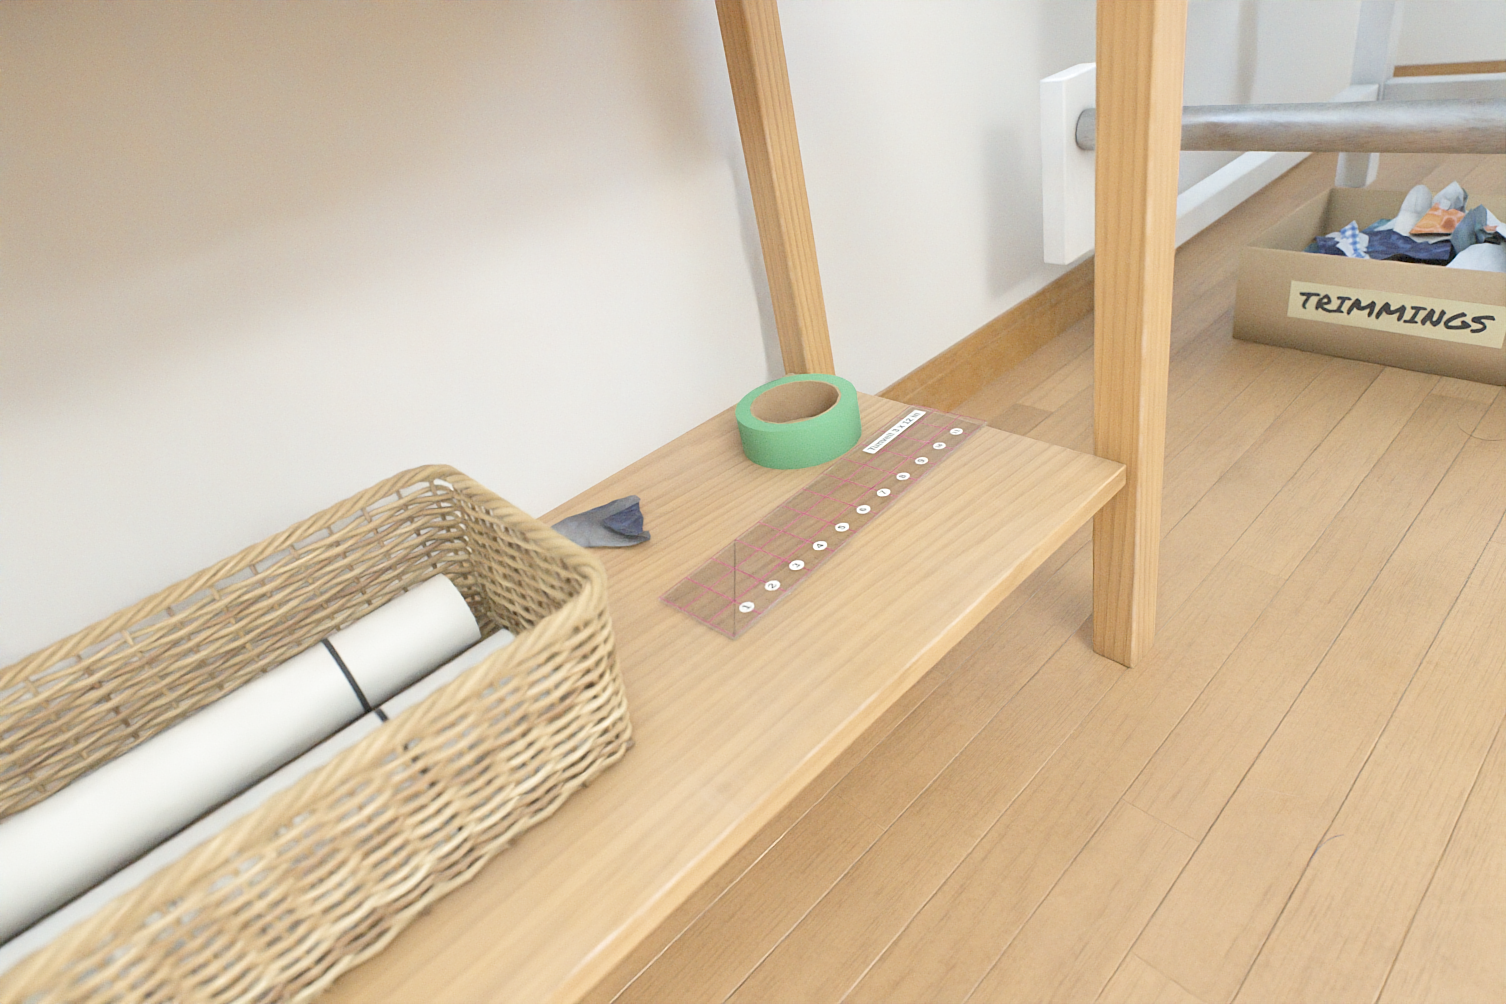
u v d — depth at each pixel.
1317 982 0.502
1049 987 0.526
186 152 0.543
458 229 0.669
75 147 0.507
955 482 0.654
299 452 0.634
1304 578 0.779
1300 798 0.600
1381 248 1.090
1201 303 1.306
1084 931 0.551
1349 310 1.060
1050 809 0.629
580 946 0.390
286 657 0.540
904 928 0.578
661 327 0.822
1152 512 0.663
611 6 0.706
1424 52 1.962
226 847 0.325
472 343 0.701
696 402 0.875
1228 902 0.549
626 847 0.430
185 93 0.535
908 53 0.949
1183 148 0.864
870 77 0.920
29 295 0.510
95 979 0.310
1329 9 1.701
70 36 0.493
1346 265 1.041
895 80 0.946
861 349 1.025
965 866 0.603
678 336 0.839
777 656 0.527
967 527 0.603
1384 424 0.956
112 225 0.528
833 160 0.915
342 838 0.365
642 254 0.787
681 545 0.650
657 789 0.457
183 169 0.544
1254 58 1.533
